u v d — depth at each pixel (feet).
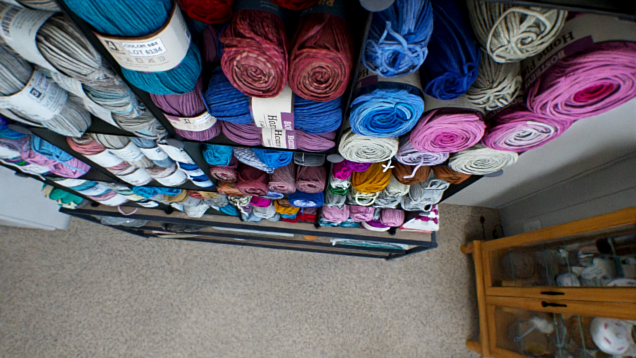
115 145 1.859
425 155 1.552
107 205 3.464
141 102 1.366
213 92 1.223
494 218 5.881
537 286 3.687
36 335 4.773
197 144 1.944
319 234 3.496
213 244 5.472
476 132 1.208
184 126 1.451
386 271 5.397
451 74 0.986
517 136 1.257
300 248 5.253
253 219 3.301
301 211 2.988
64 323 4.869
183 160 2.010
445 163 1.658
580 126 3.038
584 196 4.083
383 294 5.253
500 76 1.024
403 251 4.390
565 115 1.021
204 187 2.555
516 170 4.195
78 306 4.964
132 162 2.109
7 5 1.061
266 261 5.388
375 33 0.933
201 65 1.335
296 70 1.047
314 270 5.365
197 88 1.287
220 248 5.445
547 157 3.743
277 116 1.257
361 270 5.404
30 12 1.036
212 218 3.516
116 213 3.490
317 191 2.249
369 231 3.534
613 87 0.900
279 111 1.232
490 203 5.719
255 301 5.130
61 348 4.716
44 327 4.833
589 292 2.977
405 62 0.984
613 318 2.721
